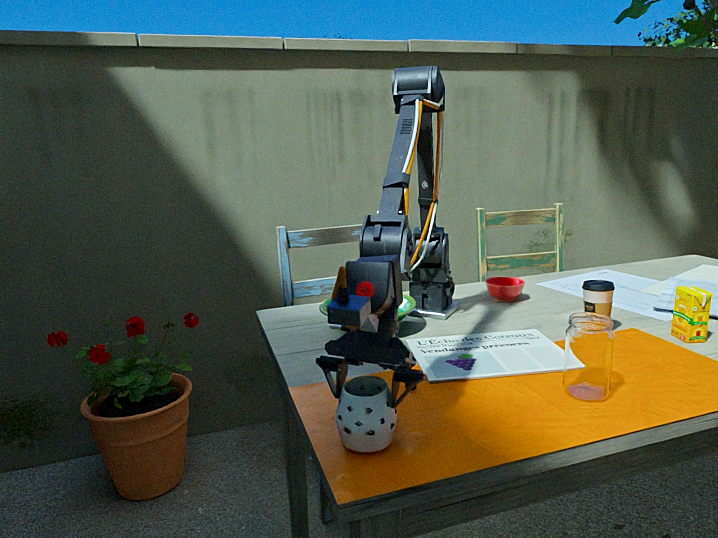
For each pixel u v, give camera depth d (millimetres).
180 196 1953
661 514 1630
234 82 1928
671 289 1409
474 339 1093
